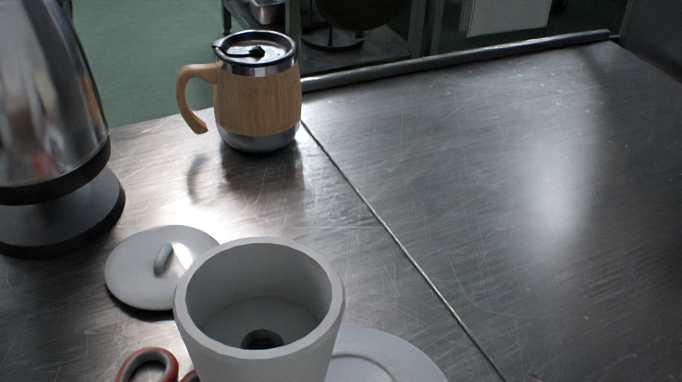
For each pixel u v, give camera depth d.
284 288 0.214
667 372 0.447
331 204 0.594
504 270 0.529
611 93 0.790
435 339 0.473
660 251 0.554
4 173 0.467
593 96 0.780
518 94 0.772
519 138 0.692
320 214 0.582
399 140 0.678
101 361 0.442
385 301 0.501
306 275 0.205
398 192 0.607
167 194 0.595
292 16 2.184
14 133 0.451
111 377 0.432
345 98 0.743
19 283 0.496
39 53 0.440
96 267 0.516
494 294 0.507
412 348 0.461
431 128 0.700
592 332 0.478
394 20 3.259
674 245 0.561
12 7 0.419
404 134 0.688
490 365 0.455
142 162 0.634
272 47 0.631
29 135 0.457
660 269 0.536
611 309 0.497
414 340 0.472
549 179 0.635
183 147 0.657
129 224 0.560
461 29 2.618
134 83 2.636
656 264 0.541
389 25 3.204
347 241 0.555
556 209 0.597
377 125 0.700
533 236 0.565
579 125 0.722
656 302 0.504
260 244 0.204
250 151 0.644
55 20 0.450
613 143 0.695
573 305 0.500
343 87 0.764
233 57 0.611
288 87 0.613
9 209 0.548
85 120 0.491
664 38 0.870
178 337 0.464
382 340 0.460
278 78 0.600
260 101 0.604
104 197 0.568
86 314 0.476
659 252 0.553
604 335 0.475
